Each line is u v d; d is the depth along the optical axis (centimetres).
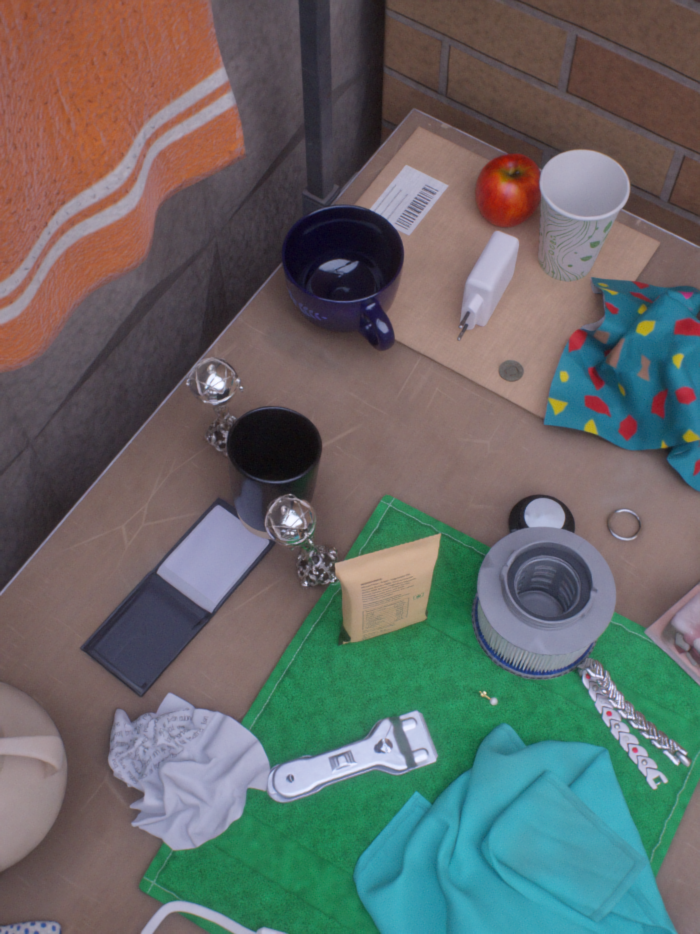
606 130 117.9
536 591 100.7
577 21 109.6
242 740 95.0
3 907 90.2
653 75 109.4
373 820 92.7
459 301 115.0
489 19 115.5
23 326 54.8
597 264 117.0
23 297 53.6
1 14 43.6
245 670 98.7
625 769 94.5
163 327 125.1
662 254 118.0
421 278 116.2
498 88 122.0
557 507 103.2
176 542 103.9
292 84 117.9
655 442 106.1
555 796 91.0
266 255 136.0
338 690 97.4
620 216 120.1
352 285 114.8
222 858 91.4
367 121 144.6
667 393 104.3
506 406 110.1
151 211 59.1
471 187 121.4
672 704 96.9
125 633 99.6
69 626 100.4
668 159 116.2
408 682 97.7
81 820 93.2
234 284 135.3
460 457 107.7
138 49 51.6
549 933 87.5
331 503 105.6
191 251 120.5
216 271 129.9
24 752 79.8
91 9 47.8
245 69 111.2
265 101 116.6
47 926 89.0
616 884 88.3
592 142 120.3
